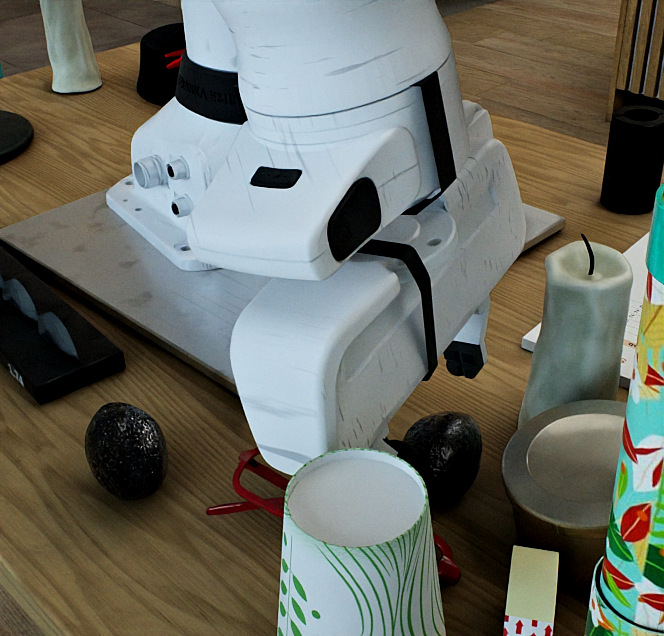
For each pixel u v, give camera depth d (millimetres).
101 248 744
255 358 396
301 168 373
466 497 521
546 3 4058
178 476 542
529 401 542
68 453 561
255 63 374
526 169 874
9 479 544
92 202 813
